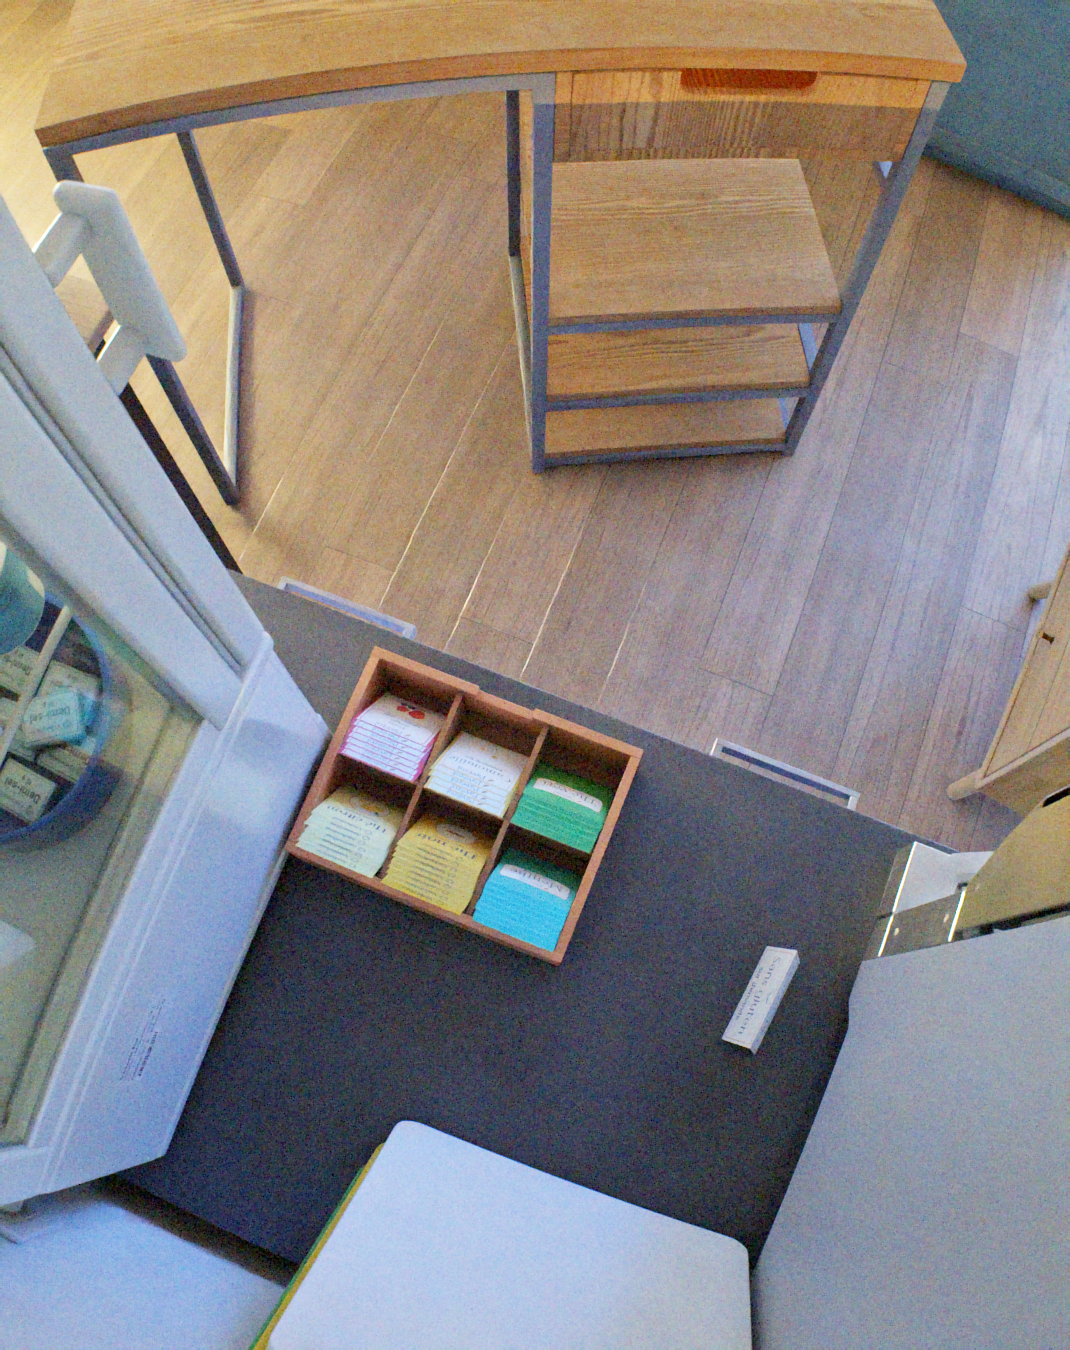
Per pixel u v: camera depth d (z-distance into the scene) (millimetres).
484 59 1030
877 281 2112
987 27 1744
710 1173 853
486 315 2064
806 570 1932
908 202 2178
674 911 911
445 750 898
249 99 1036
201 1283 751
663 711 1857
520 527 1943
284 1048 874
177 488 1458
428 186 2155
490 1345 609
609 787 931
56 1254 659
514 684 961
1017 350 2078
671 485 1971
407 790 919
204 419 1995
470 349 2042
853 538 1951
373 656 899
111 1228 776
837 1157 735
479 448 1984
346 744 879
